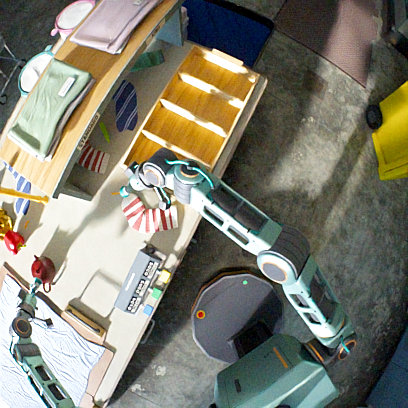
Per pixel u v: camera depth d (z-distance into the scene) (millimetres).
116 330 797
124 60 590
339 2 1912
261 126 1759
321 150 1751
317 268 531
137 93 873
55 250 818
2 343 763
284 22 1849
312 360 550
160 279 782
